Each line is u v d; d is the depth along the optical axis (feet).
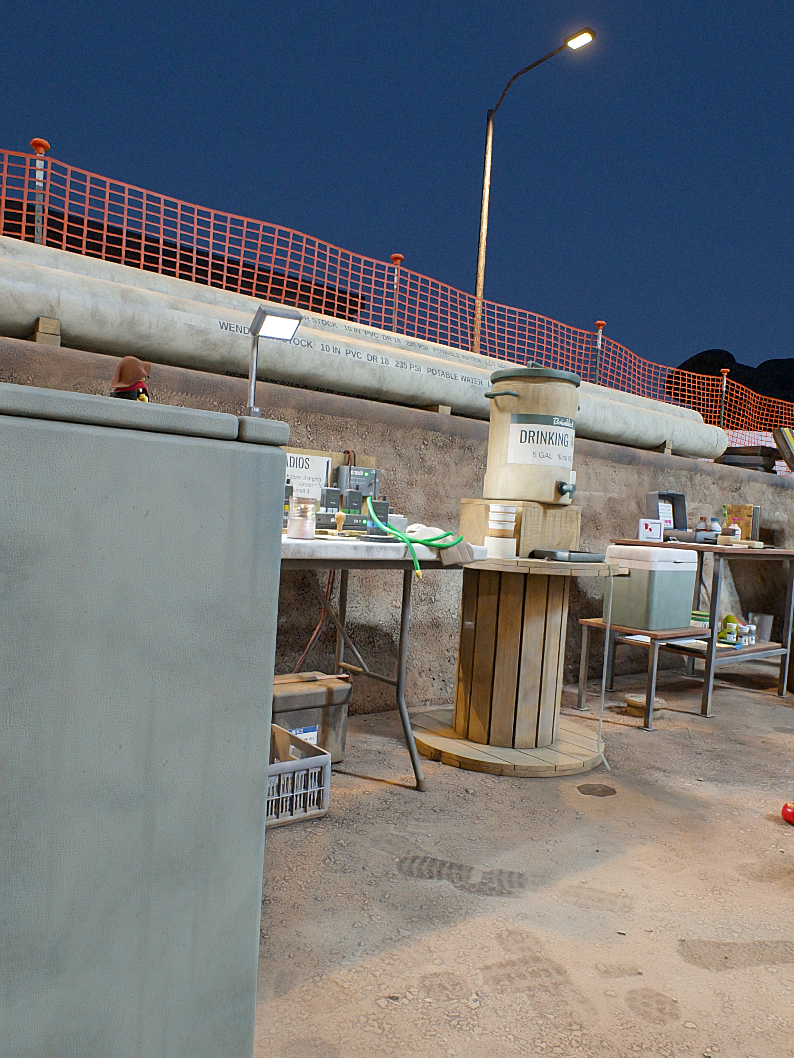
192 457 1.798
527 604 8.417
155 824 1.802
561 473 8.535
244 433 1.882
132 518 1.718
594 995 4.299
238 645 1.910
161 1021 1.843
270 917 4.921
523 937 4.867
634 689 12.535
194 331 10.673
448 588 11.995
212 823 1.898
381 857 5.891
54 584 1.620
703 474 17.762
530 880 5.662
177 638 1.806
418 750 8.576
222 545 1.864
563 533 8.769
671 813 7.160
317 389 13.459
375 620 10.926
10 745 1.584
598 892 5.531
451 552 7.108
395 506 11.754
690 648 11.299
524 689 8.461
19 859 1.609
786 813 7.031
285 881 5.408
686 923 5.153
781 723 10.840
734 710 11.458
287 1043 3.753
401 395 13.375
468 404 14.315
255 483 1.909
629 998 4.286
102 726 1.706
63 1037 1.691
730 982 4.484
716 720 10.801
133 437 1.707
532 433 8.419
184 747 1.836
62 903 1.673
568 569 7.909
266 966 4.386
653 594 10.218
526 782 7.797
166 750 1.807
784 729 10.510
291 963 4.433
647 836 6.593
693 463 17.405
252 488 1.904
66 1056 1.698
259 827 1.985
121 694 1.729
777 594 19.071
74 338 9.916
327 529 7.740
